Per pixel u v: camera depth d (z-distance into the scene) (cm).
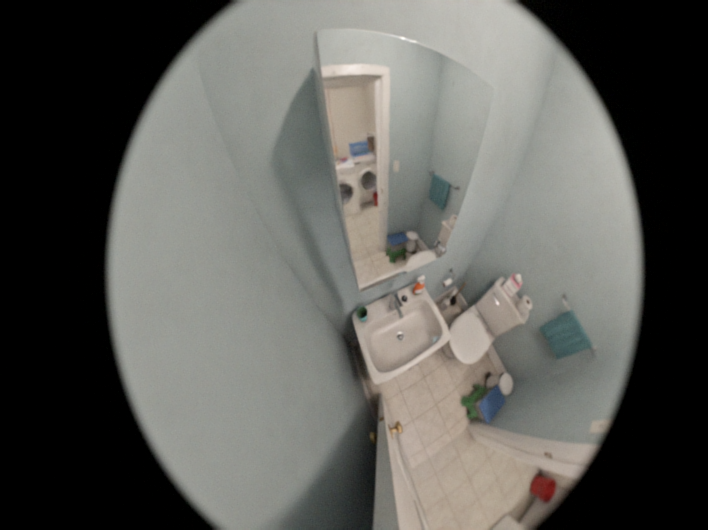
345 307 83.6
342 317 91.5
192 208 8.9
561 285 47.0
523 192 62.2
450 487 55.7
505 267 95.8
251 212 25.8
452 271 118.1
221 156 14.1
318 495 11.0
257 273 24.9
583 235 27.5
